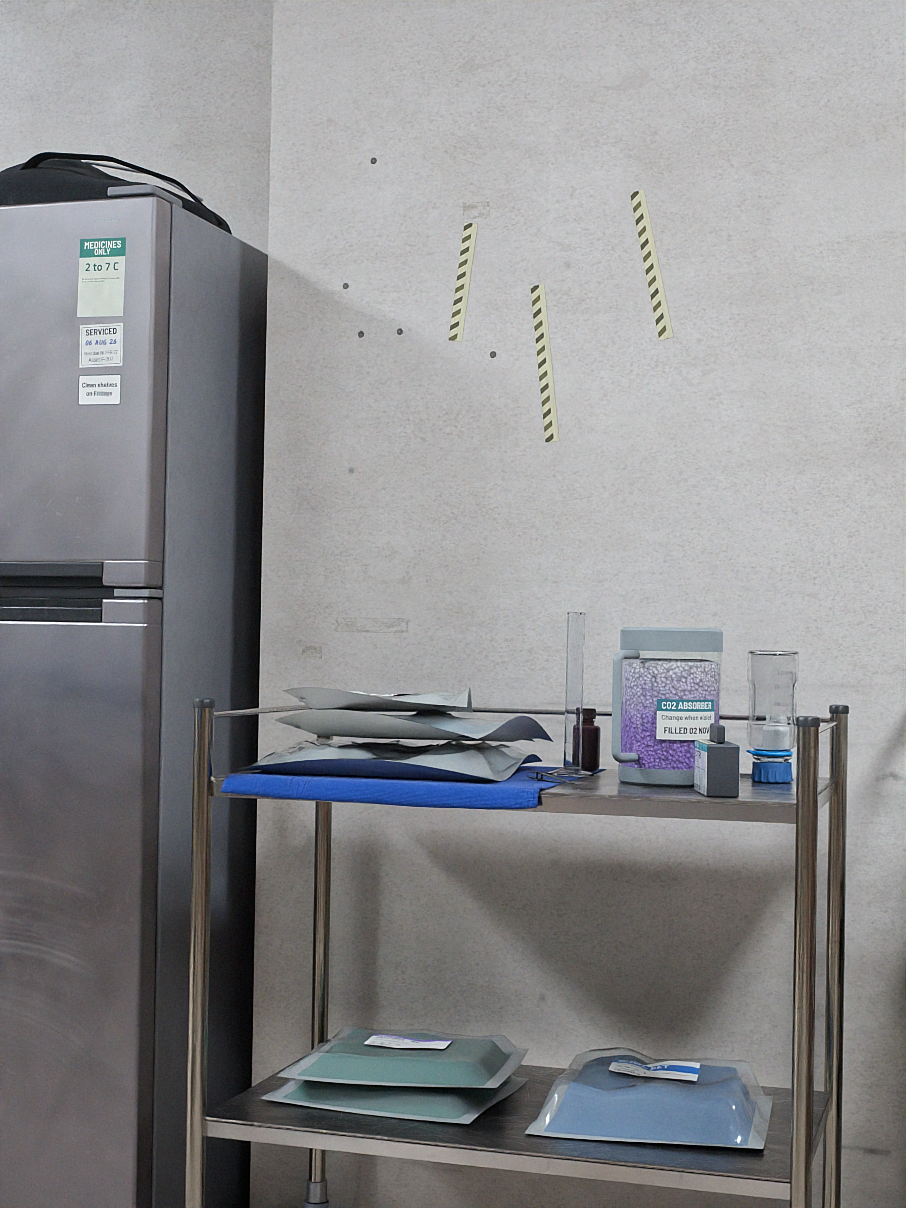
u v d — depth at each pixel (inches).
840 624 97.39
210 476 107.08
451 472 104.35
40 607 101.27
